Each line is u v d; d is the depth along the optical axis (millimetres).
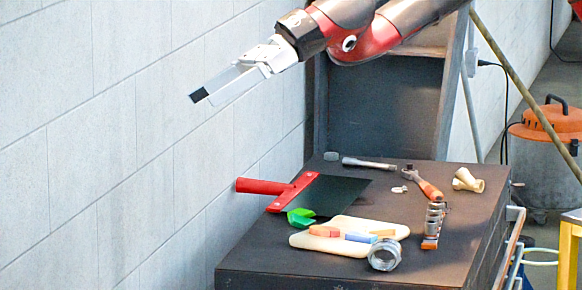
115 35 2940
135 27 3034
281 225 3491
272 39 3000
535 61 9202
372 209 3606
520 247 3906
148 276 3220
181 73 3309
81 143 2828
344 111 4344
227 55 3600
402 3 3176
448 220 3530
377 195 3711
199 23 3393
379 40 3152
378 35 3155
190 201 3435
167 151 3267
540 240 6396
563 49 10049
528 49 8843
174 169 3318
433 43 4233
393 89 4294
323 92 4290
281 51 2945
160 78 3190
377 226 3406
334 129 4365
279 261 3261
